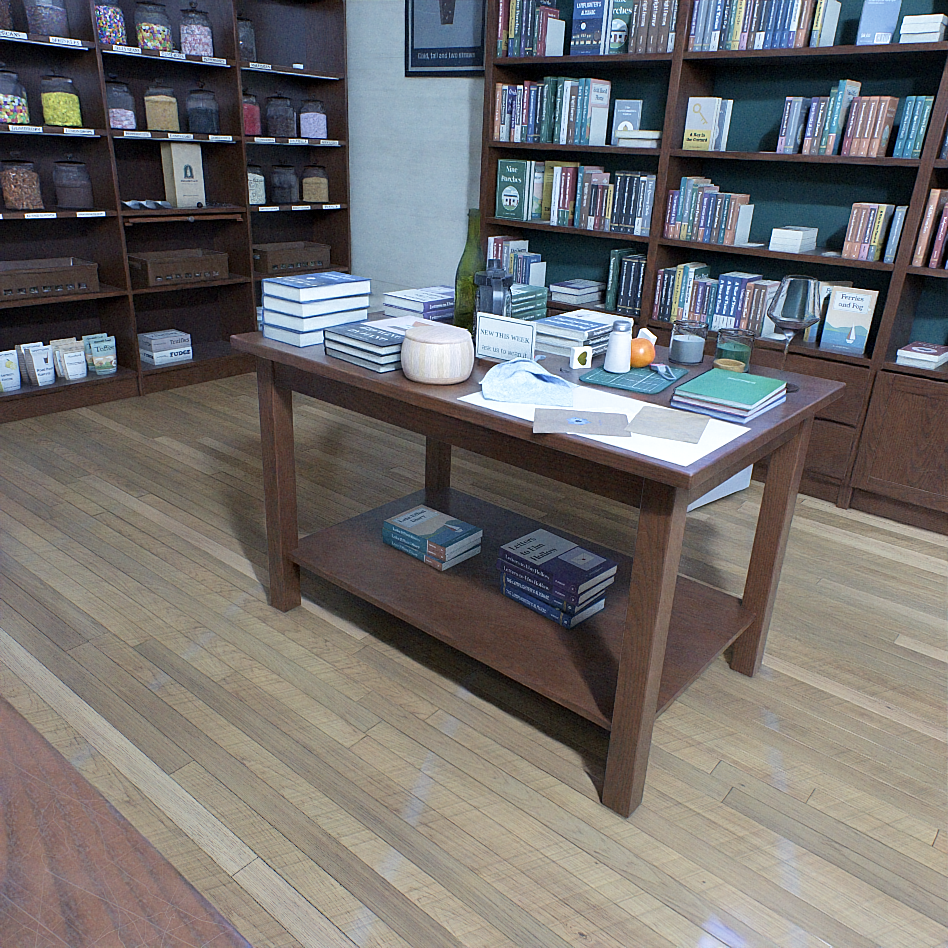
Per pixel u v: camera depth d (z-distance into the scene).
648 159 3.432
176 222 4.093
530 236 3.912
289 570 2.163
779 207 3.147
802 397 1.658
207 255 3.969
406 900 1.395
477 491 3.011
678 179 3.178
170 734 1.746
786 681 2.016
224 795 1.594
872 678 2.046
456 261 4.266
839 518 2.934
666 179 3.107
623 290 3.363
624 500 1.394
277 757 1.695
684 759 1.743
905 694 1.993
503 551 1.940
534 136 3.446
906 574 2.563
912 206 2.614
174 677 1.924
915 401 2.745
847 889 1.461
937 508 2.786
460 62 3.904
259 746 1.722
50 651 2.000
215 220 4.219
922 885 1.479
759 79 3.074
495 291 1.810
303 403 3.893
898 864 1.519
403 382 1.634
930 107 2.534
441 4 3.887
